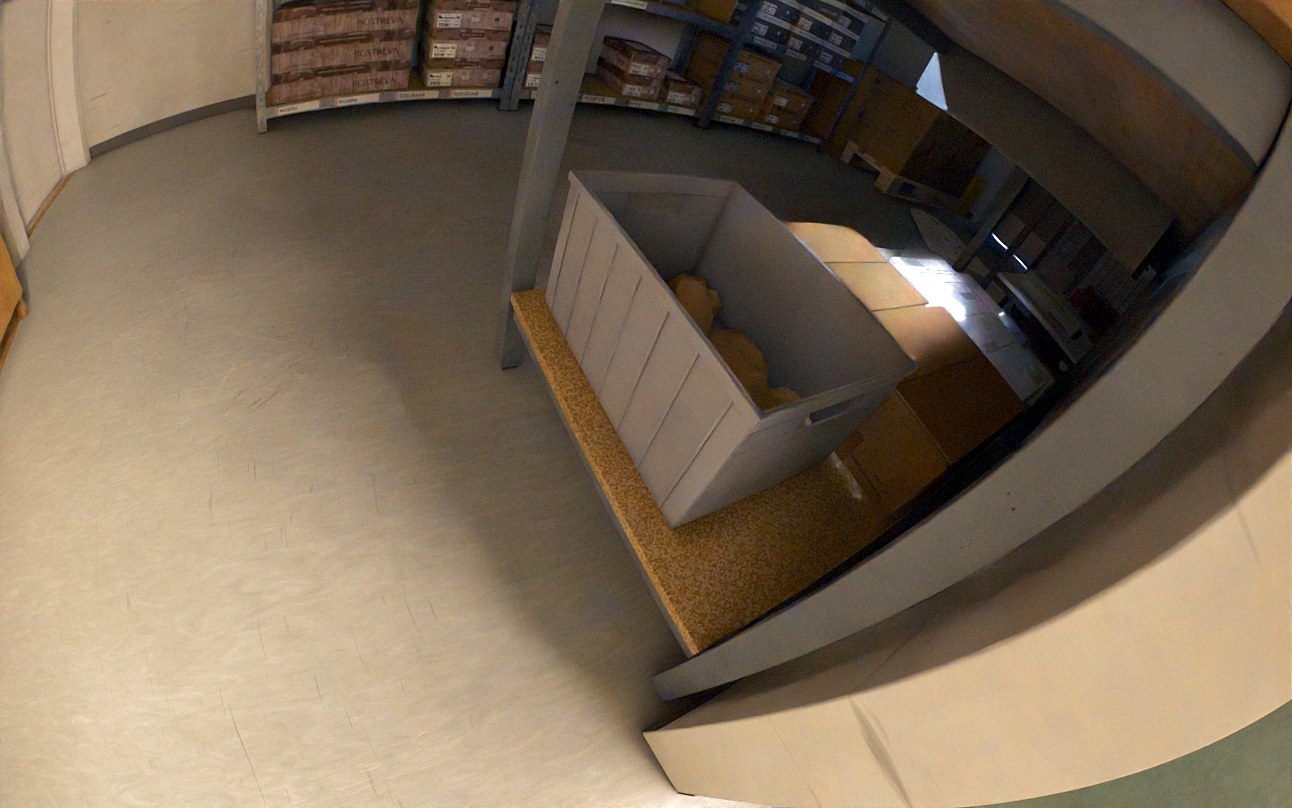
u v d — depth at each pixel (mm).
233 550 504
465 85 1479
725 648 428
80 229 638
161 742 293
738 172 1881
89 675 269
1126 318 1071
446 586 604
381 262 931
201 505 513
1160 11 61
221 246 805
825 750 266
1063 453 162
